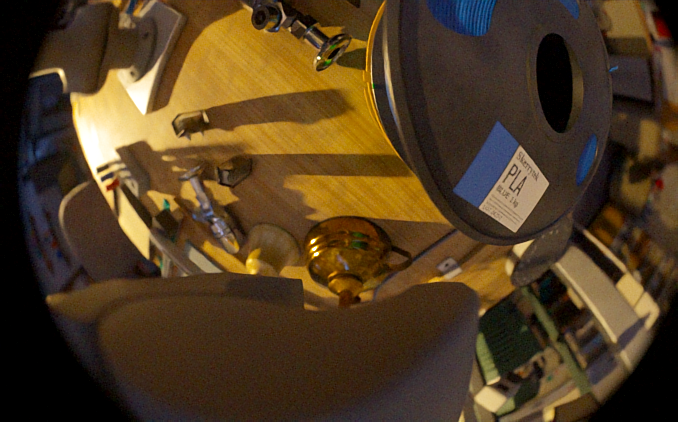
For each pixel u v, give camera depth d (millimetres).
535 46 50
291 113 189
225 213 220
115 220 319
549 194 78
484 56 56
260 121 191
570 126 64
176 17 120
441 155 70
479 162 71
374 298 280
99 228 233
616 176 903
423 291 50
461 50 56
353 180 216
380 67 113
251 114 188
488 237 84
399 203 226
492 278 278
